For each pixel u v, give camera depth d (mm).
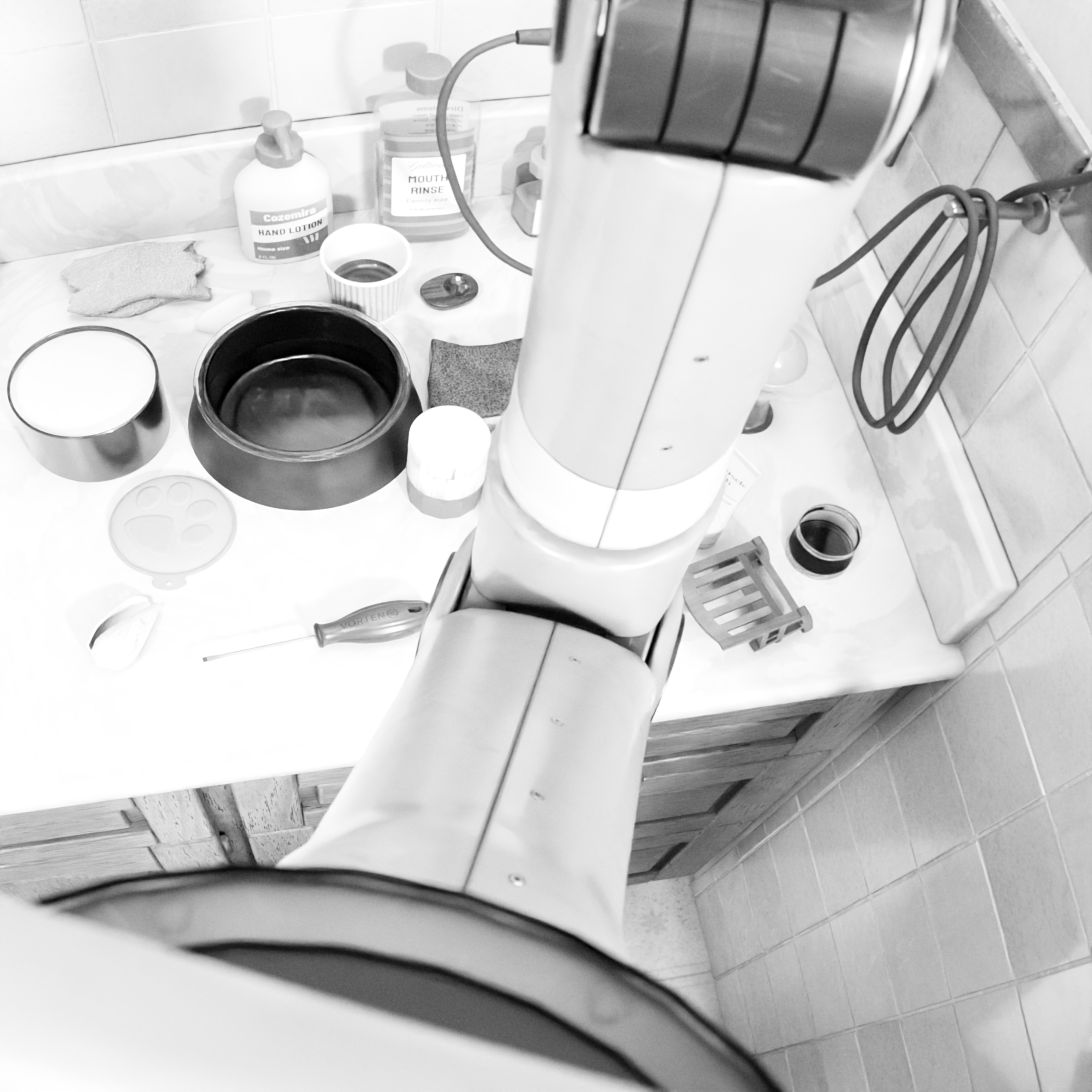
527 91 924
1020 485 755
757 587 858
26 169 938
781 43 233
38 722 906
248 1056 90
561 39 259
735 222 284
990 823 872
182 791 939
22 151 927
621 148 282
